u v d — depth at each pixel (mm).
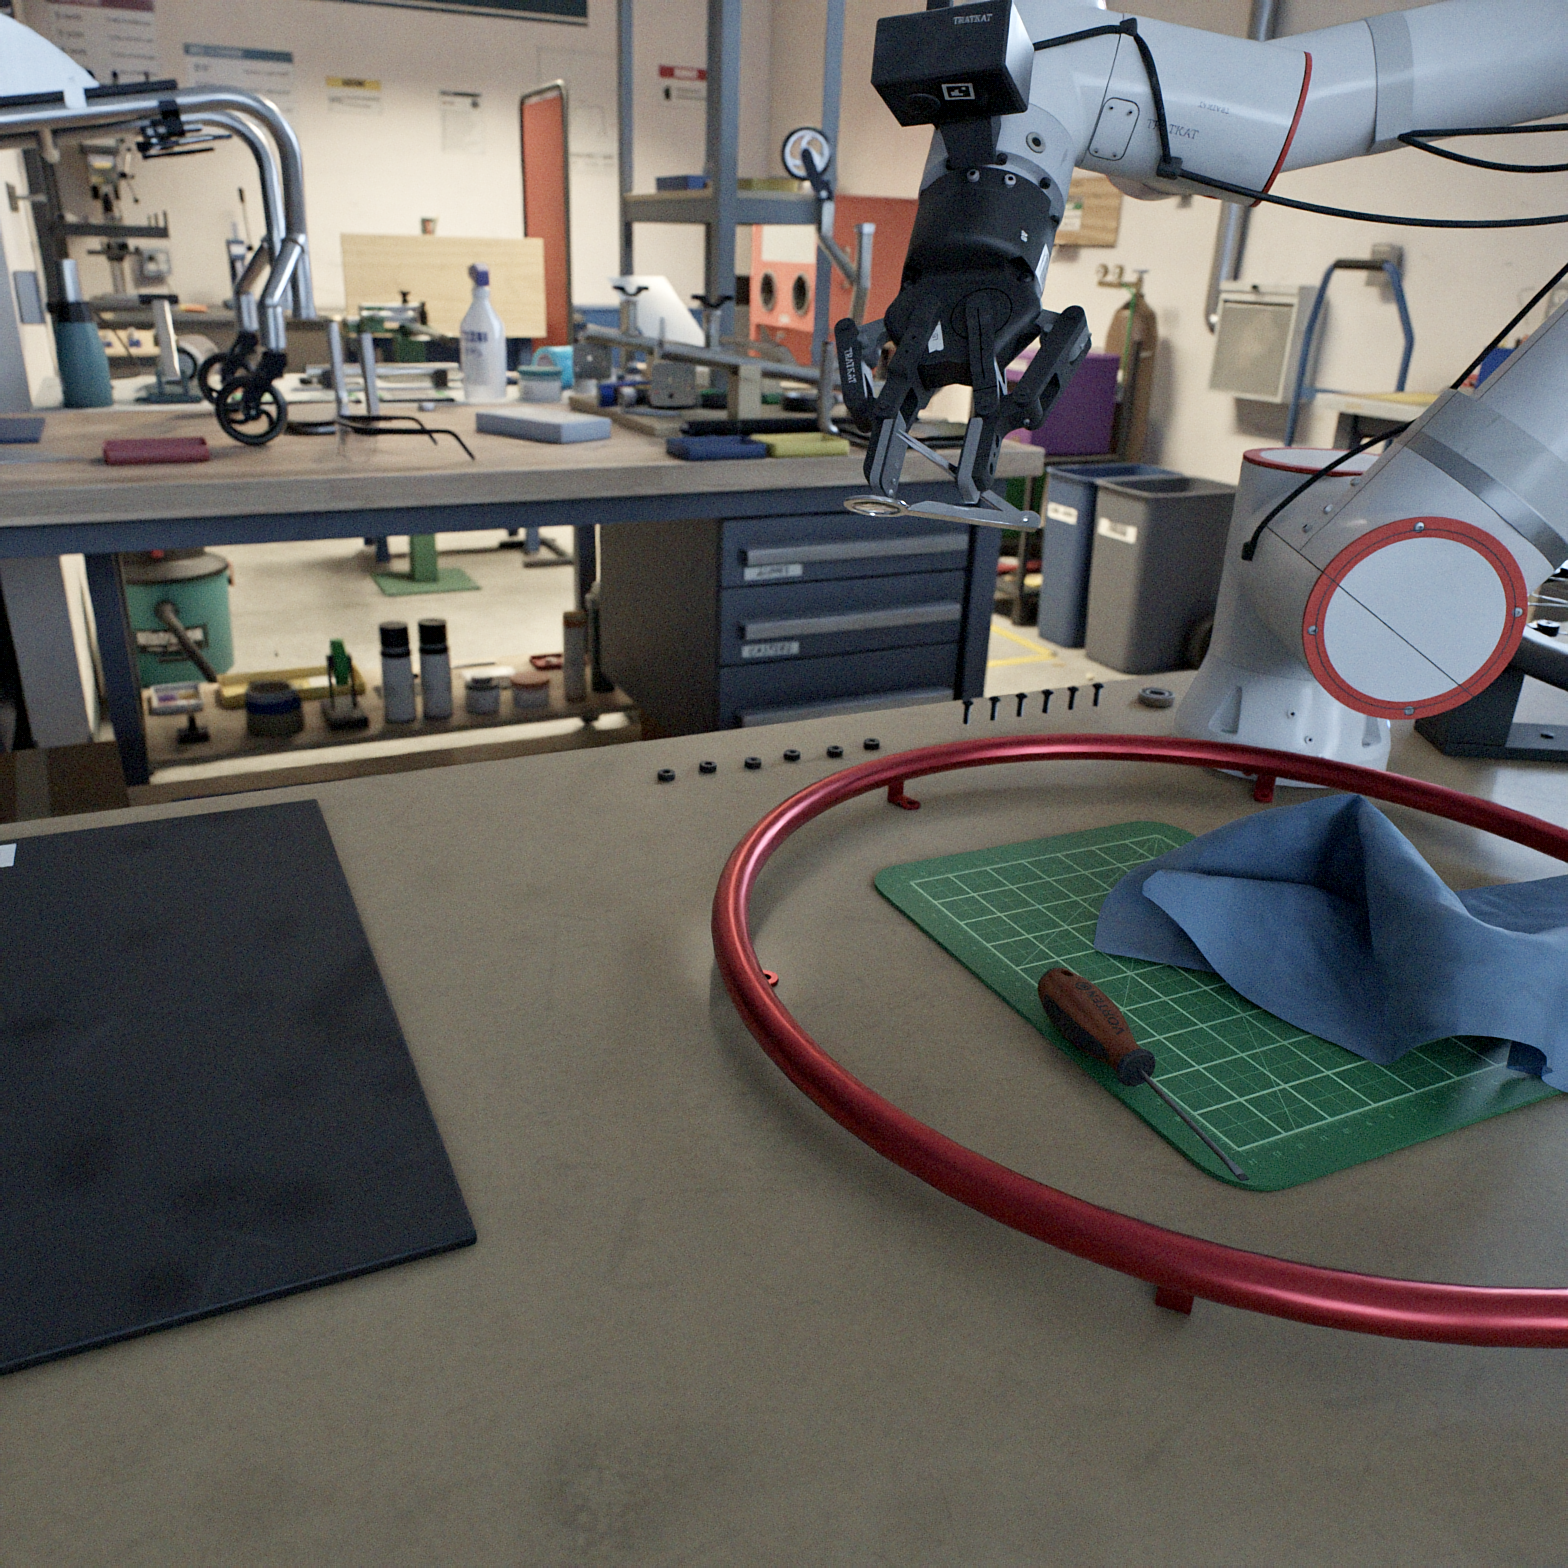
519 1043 579
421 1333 424
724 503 1983
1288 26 3879
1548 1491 382
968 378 668
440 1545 356
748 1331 429
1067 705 1038
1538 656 873
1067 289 4940
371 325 4261
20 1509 362
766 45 6778
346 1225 461
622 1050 576
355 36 5996
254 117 1775
